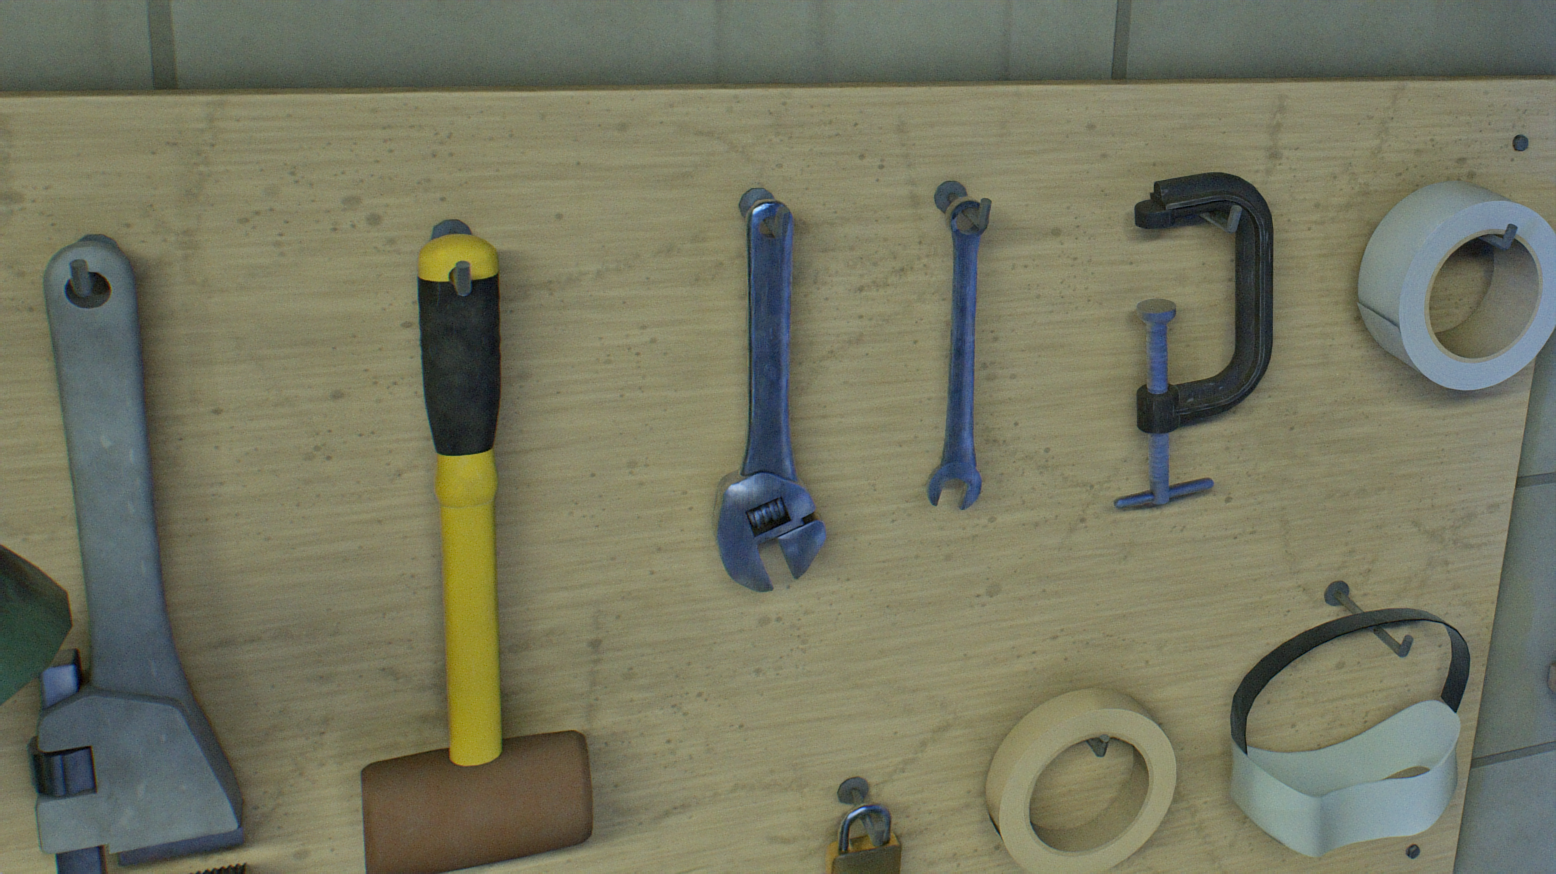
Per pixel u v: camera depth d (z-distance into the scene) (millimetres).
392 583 888
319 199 817
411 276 845
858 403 970
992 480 1023
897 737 1049
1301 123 1039
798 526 930
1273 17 1032
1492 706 1293
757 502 916
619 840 989
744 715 999
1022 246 984
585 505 919
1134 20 993
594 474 916
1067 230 993
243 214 805
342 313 837
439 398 811
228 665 865
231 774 848
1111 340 1028
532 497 905
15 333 779
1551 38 1126
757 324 892
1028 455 1028
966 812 1089
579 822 883
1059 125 970
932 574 1025
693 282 907
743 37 900
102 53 778
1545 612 1287
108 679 798
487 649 857
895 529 1005
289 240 816
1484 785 1316
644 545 941
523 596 920
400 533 882
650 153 877
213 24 793
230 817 832
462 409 816
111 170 776
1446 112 1083
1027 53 971
